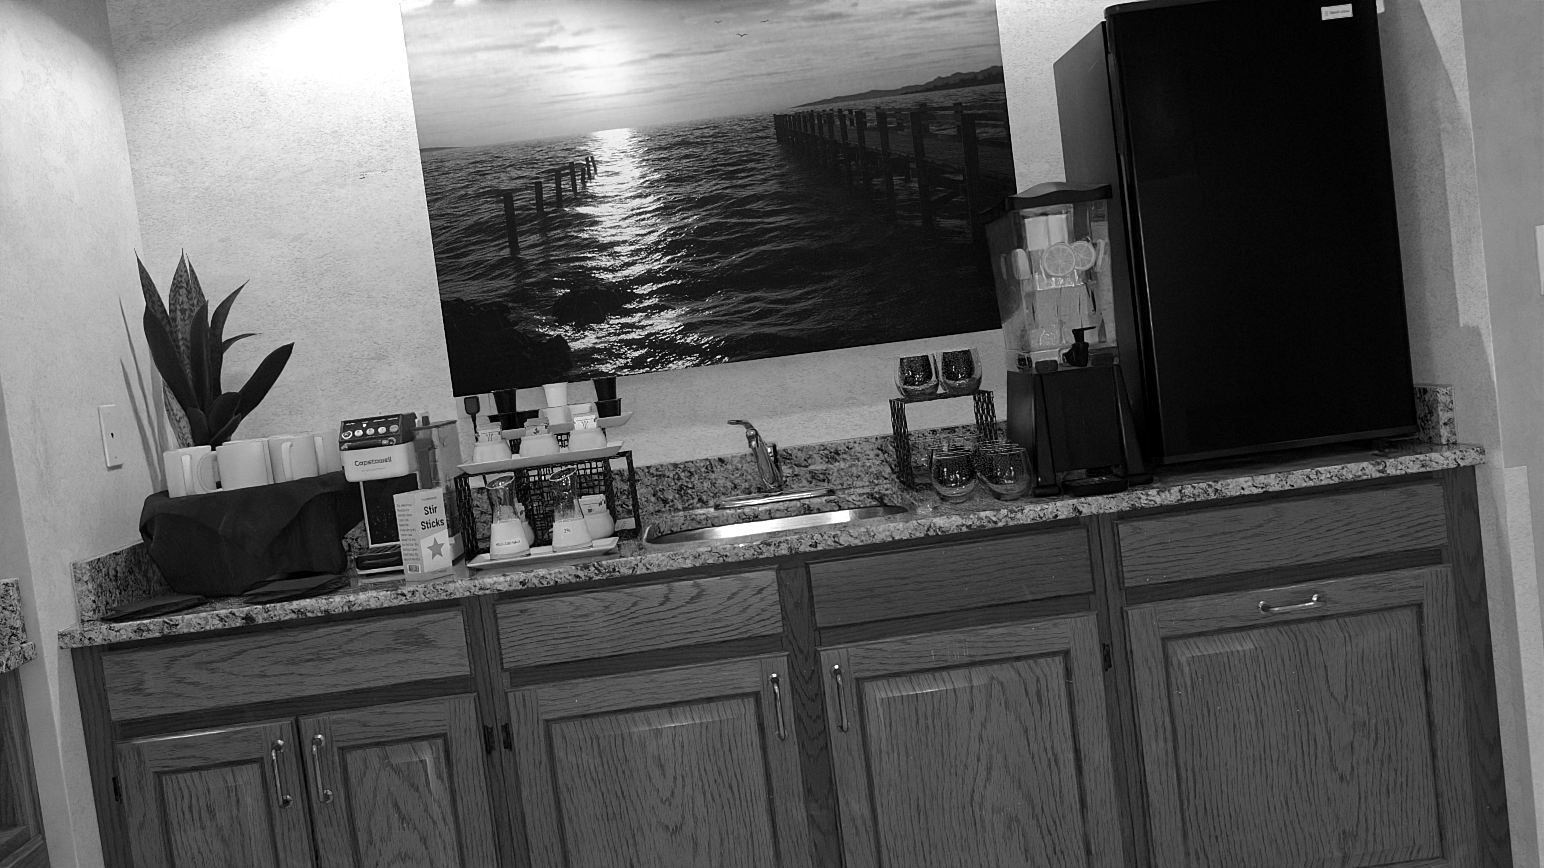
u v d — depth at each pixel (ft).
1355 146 8.599
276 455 8.893
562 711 8.273
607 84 9.998
